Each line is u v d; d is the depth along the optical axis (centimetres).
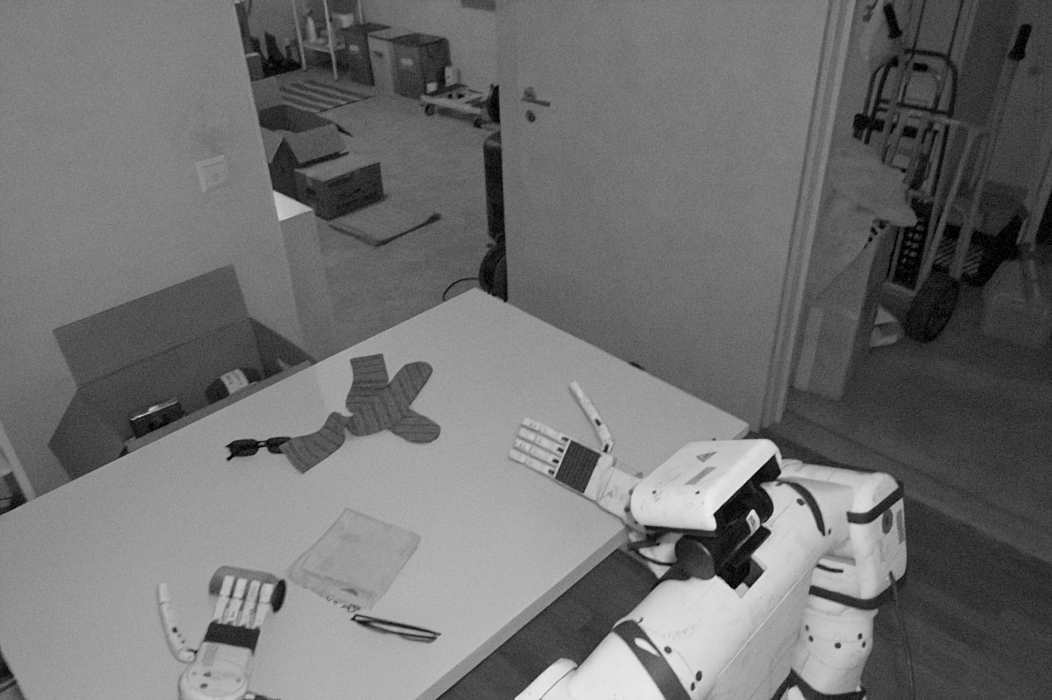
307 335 279.1
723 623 76.7
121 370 209.4
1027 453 271.8
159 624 132.0
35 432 204.0
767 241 246.6
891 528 94.7
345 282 383.6
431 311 213.2
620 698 72.0
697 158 247.3
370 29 671.4
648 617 76.4
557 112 268.8
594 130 263.8
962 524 245.9
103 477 162.1
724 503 76.0
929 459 270.6
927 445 276.6
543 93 268.5
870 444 277.8
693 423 171.9
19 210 182.8
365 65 651.3
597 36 247.6
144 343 211.7
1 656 198.0
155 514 153.1
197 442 170.6
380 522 147.3
